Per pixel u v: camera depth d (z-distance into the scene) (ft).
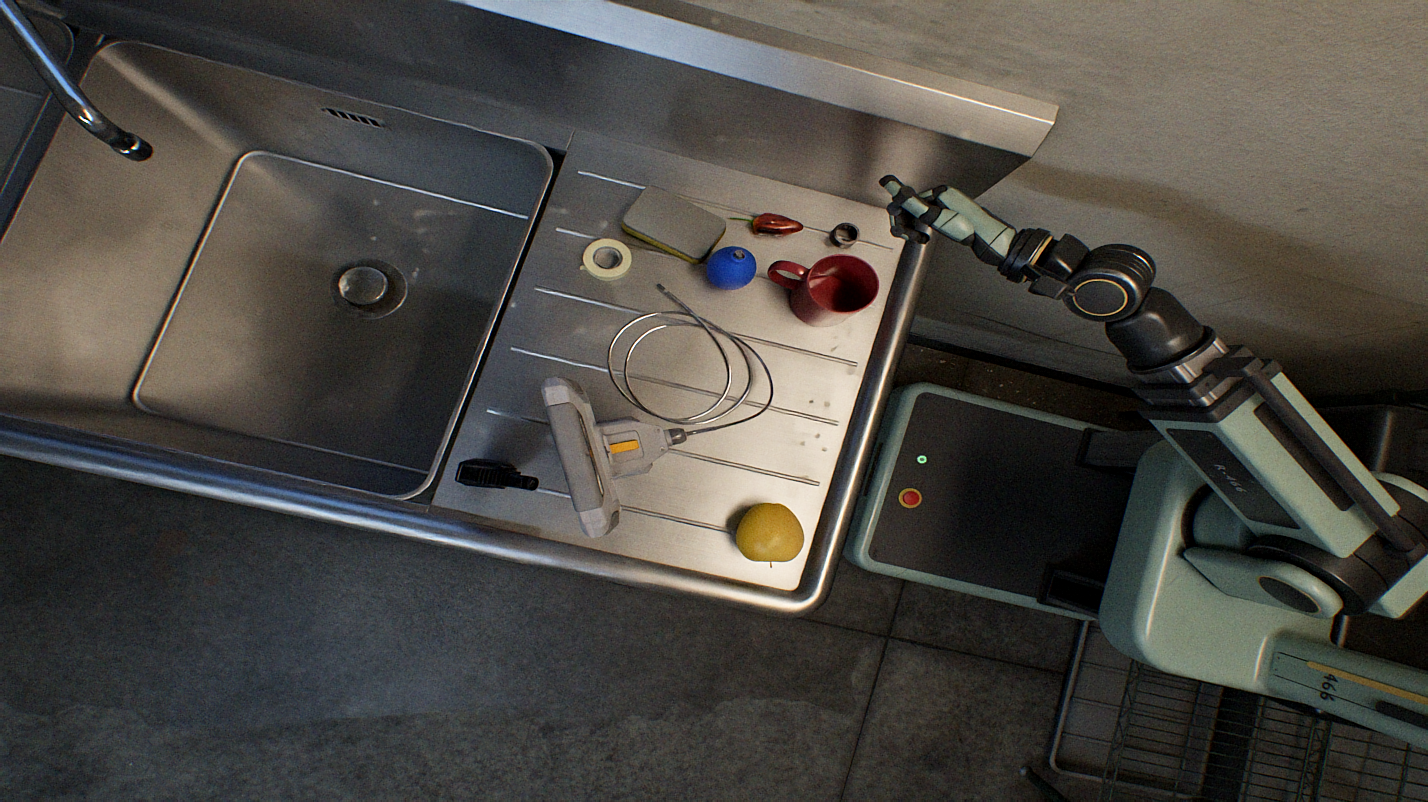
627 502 2.916
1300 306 3.584
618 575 2.816
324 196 3.932
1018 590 5.171
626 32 2.323
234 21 2.787
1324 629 3.016
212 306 3.810
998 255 2.453
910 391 5.257
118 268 3.357
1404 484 2.548
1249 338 4.210
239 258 3.850
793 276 3.091
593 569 2.808
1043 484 5.276
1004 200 3.161
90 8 2.890
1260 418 2.346
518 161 3.254
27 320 2.986
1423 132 2.122
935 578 5.119
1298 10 1.784
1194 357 2.331
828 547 2.914
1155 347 2.362
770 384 2.866
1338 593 2.466
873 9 2.127
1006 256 2.451
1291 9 1.786
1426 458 3.041
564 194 3.024
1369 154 2.280
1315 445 2.287
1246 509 2.596
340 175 3.953
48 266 2.996
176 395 3.744
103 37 2.896
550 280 2.979
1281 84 2.056
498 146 3.132
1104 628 3.151
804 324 3.074
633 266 3.022
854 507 2.961
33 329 3.028
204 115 3.493
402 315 3.909
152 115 3.249
